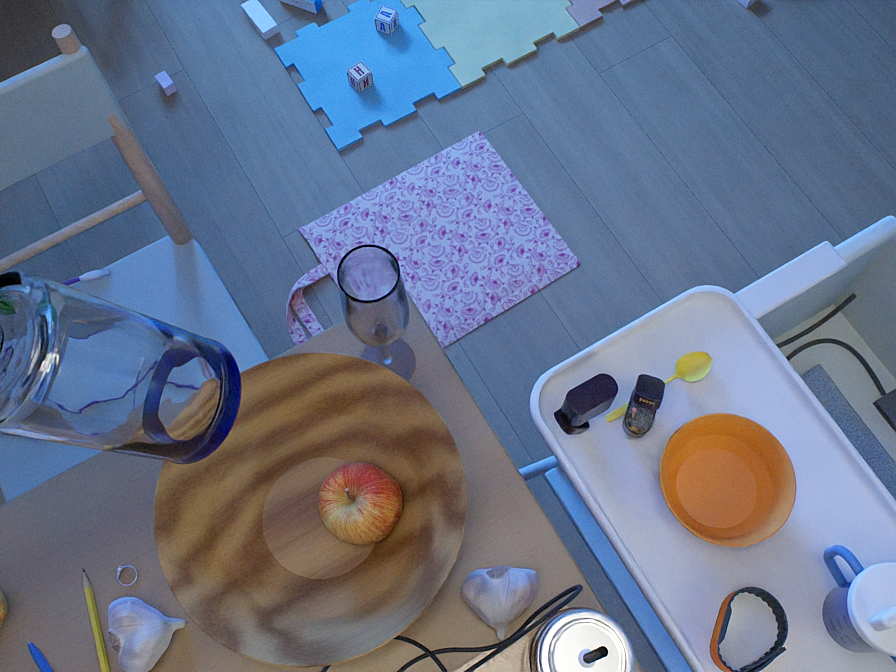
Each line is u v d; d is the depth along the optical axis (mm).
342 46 2000
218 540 860
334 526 826
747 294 952
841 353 1143
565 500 1387
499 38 1995
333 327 970
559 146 1903
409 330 966
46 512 907
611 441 904
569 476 887
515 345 1747
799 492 881
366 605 833
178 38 2032
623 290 1782
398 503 849
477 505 897
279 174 1899
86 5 2073
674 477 881
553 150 1900
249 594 841
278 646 789
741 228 1823
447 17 2020
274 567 871
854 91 1931
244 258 1831
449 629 856
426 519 853
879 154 1875
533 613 855
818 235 1812
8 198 1897
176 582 800
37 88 1014
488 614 815
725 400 916
